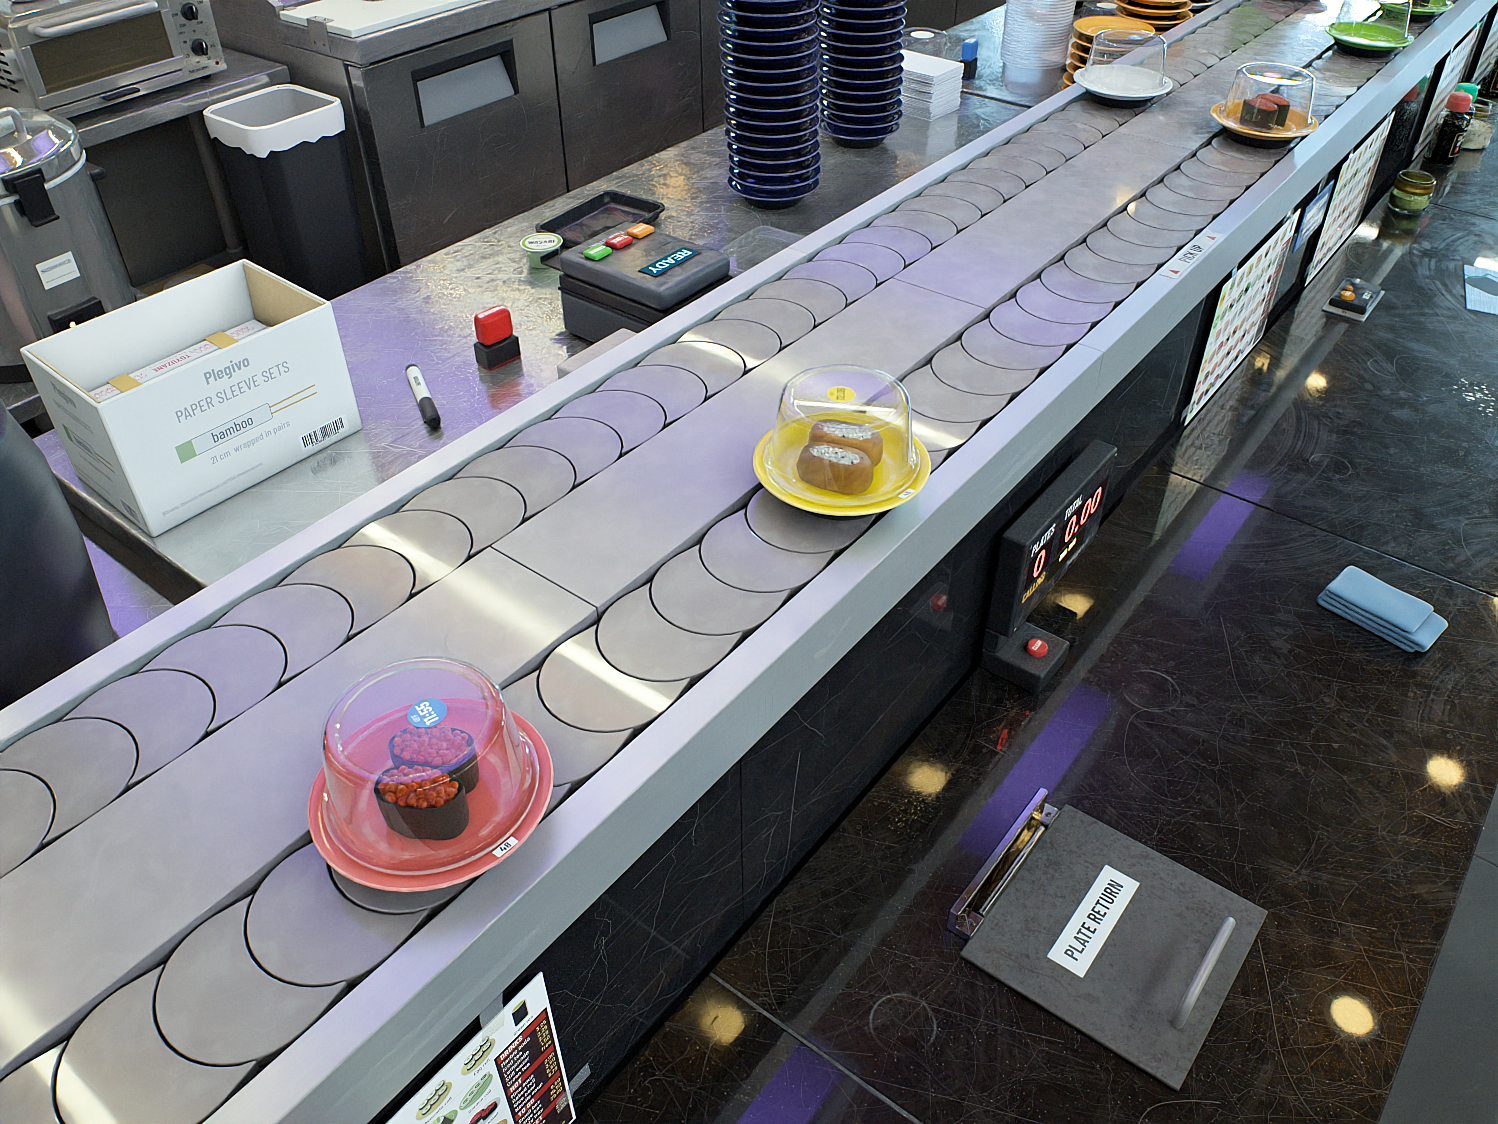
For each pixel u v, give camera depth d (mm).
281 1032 611
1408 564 1404
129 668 825
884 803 1131
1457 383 1732
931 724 1210
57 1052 601
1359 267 2037
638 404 1090
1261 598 1358
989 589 1230
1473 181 2354
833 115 2018
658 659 829
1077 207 1430
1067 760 1171
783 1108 900
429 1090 696
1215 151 1591
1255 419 1655
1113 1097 903
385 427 1352
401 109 2715
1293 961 993
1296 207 1712
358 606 874
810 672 882
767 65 1675
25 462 951
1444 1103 1602
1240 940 1004
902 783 1150
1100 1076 917
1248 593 1365
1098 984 974
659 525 941
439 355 1480
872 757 1143
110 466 1162
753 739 847
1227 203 1452
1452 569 1396
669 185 1906
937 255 1325
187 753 757
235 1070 595
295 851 707
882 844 1094
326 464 1295
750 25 1651
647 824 766
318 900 675
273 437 1259
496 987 692
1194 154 1598
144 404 1125
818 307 1237
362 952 649
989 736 1196
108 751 763
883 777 1156
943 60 2157
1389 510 1488
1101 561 1412
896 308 1226
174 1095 584
